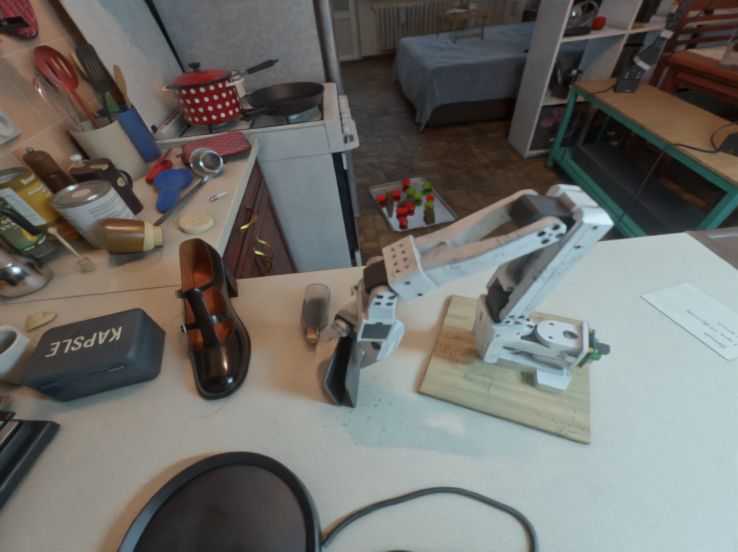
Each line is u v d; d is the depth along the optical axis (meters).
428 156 2.674
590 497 0.326
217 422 0.416
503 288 0.329
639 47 2.081
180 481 0.355
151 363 0.456
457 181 2.354
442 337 0.464
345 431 0.393
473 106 2.919
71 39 0.940
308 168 1.218
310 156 1.184
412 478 0.352
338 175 1.261
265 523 0.323
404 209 2.096
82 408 0.448
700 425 0.362
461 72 2.726
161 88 1.100
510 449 0.362
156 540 0.322
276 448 0.387
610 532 0.306
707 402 0.378
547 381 0.389
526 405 0.386
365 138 3.053
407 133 3.048
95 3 0.947
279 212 1.358
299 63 1.395
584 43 2.808
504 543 0.307
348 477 0.358
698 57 1.593
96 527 0.348
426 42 3.487
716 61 1.528
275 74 1.421
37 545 0.342
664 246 0.562
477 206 2.112
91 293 0.616
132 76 1.042
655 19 2.064
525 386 0.402
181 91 1.040
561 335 0.367
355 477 0.357
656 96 1.689
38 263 0.635
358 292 0.341
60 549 0.337
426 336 0.479
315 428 0.399
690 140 1.332
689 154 1.266
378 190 2.362
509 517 0.320
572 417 0.371
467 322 0.478
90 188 0.682
